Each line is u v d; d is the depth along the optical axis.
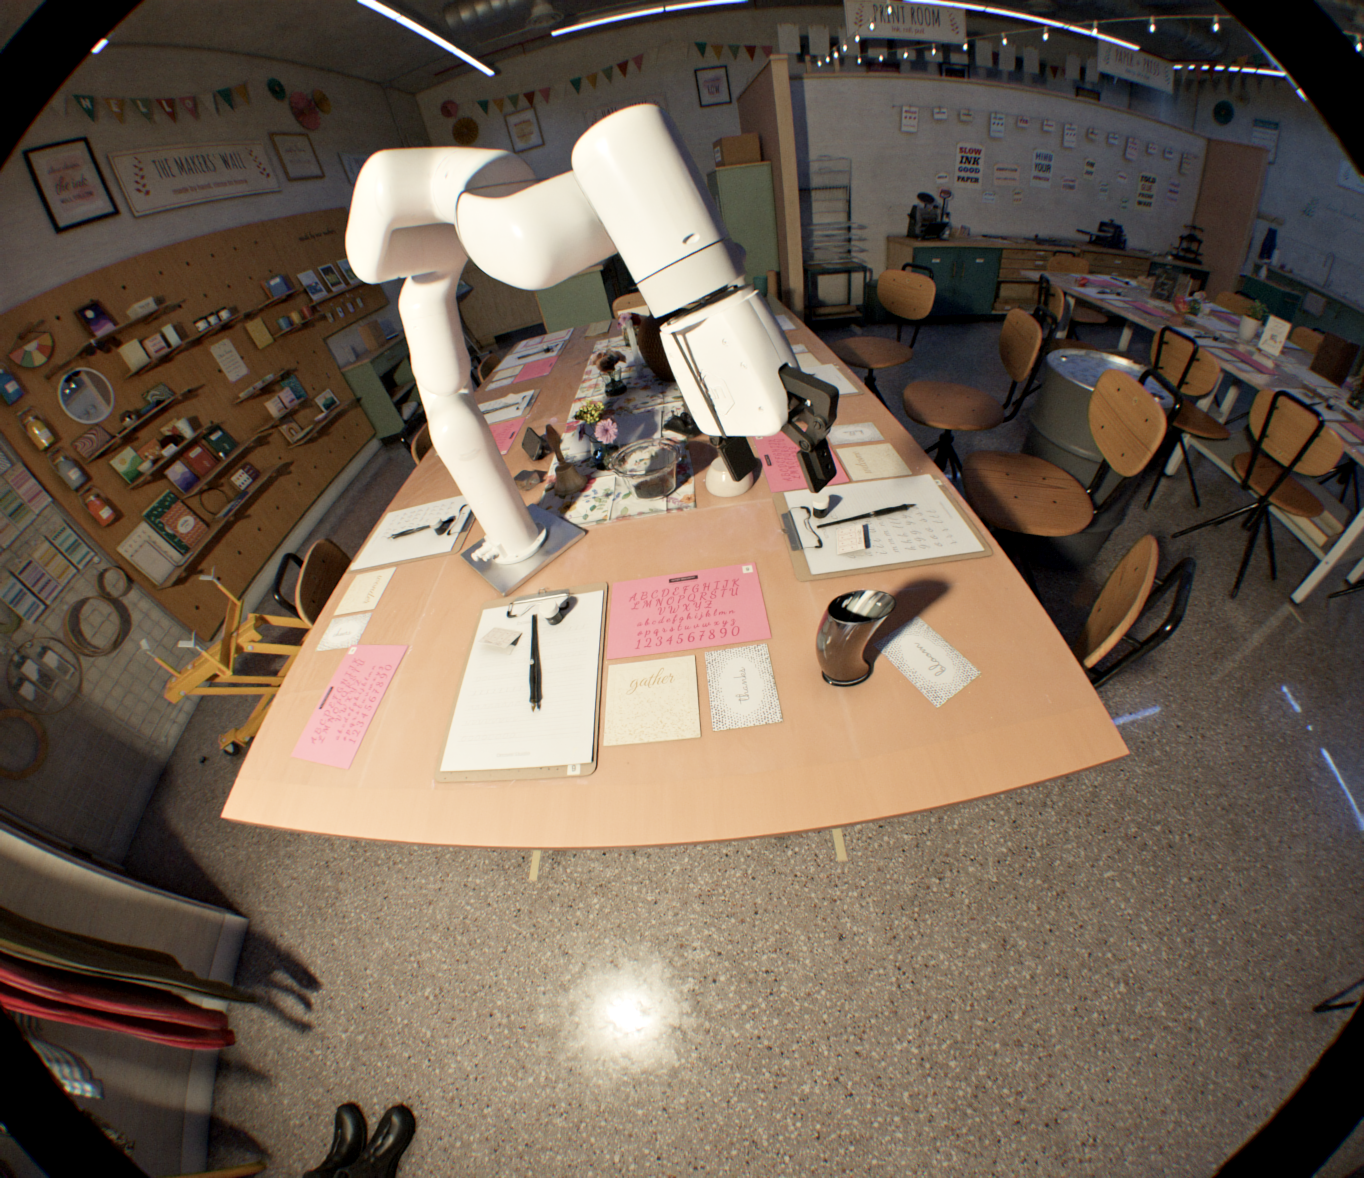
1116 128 2.281
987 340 3.188
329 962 0.952
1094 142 2.443
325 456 2.965
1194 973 0.569
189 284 1.703
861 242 3.475
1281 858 0.628
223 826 1.293
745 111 2.980
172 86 1.116
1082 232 2.904
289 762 0.608
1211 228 2.520
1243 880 0.649
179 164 1.407
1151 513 1.592
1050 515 1.042
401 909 1.067
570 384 1.524
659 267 0.257
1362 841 0.502
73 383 1.130
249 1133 0.546
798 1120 0.631
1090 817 0.921
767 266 3.381
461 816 0.519
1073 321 2.422
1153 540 0.591
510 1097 0.715
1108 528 1.321
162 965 0.613
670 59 3.869
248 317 2.171
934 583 0.648
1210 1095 0.350
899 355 1.887
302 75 2.127
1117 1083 0.482
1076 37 2.869
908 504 0.773
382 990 0.902
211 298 1.876
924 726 0.503
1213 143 1.978
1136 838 0.843
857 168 2.992
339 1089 0.696
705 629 0.666
